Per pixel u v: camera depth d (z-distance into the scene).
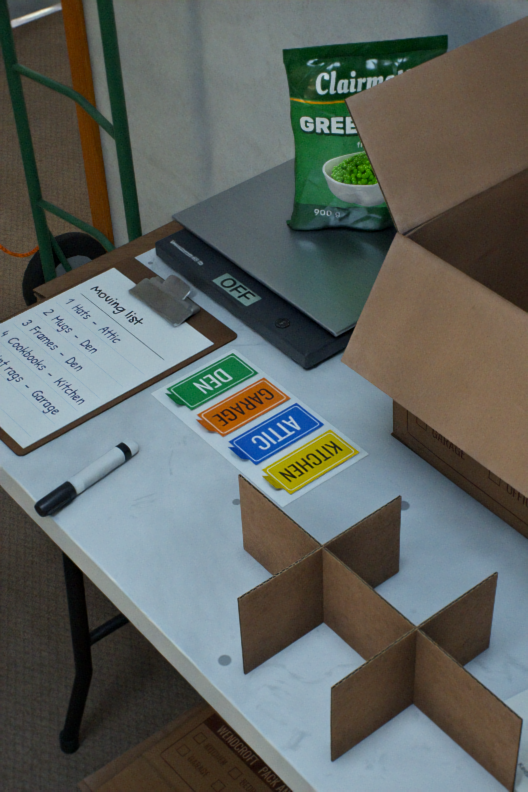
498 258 1.539
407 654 1.252
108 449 1.585
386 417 1.608
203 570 1.445
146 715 2.203
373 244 1.779
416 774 1.254
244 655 1.324
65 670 2.274
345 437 1.585
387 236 1.791
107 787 2.037
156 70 2.484
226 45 2.268
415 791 1.242
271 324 1.695
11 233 3.210
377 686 1.246
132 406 1.639
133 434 1.603
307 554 1.309
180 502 1.519
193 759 2.064
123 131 2.259
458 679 1.218
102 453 1.581
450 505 1.500
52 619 2.355
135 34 2.486
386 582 1.423
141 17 2.443
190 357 1.697
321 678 1.337
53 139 3.511
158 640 1.408
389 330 1.405
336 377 1.664
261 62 2.210
